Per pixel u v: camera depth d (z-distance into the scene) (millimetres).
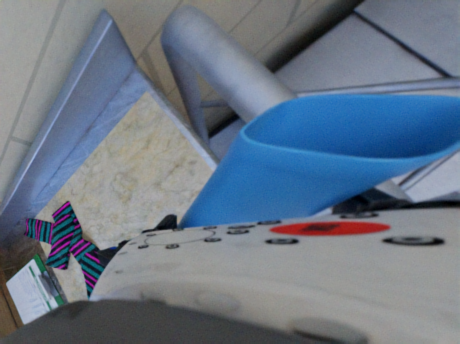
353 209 77
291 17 331
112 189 300
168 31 176
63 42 217
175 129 219
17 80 234
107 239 329
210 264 57
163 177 240
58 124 272
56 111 256
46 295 528
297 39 396
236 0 259
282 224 68
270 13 303
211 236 76
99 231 338
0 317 717
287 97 130
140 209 272
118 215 302
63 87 238
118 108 265
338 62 339
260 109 140
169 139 226
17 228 582
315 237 53
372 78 319
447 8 267
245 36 326
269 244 57
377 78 316
